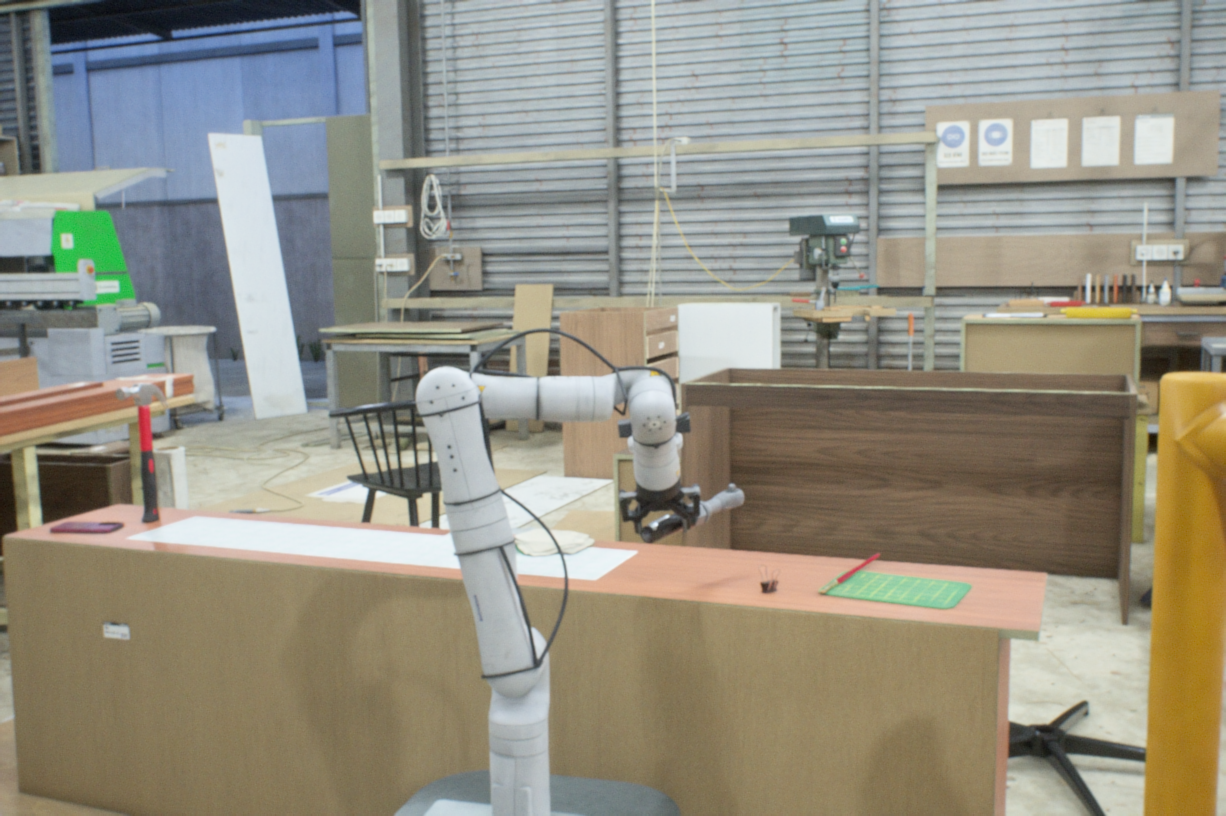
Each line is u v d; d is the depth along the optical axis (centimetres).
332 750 243.2
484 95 896.3
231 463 728.6
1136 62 734.4
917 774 200.0
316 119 943.4
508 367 917.2
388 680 236.6
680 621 212.9
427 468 445.2
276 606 244.8
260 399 926.4
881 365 813.3
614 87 853.2
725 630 210.0
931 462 459.5
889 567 230.8
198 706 254.9
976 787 196.7
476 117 901.0
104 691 264.3
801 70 808.7
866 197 804.1
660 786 217.4
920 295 758.0
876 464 467.3
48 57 1035.9
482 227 908.7
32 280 778.5
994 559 455.6
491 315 915.3
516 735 185.5
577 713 222.1
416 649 233.5
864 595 211.7
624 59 853.1
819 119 808.6
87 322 766.3
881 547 470.8
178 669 255.9
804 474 478.3
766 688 208.3
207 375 896.2
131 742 262.9
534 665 183.2
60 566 265.5
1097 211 752.7
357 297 948.7
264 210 950.4
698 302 797.2
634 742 218.4
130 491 473.3
